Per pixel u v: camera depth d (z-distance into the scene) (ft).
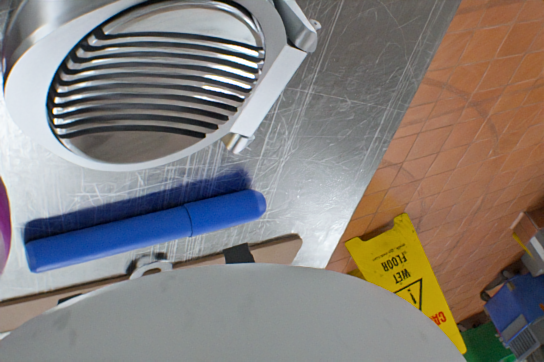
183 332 0.226
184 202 1.291
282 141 1.287
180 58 0.871
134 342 0.223
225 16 0.825
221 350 0.216
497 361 16.438
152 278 0.268
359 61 1.205
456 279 13.859
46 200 1.092
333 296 0.257
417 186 9.437
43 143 0.854
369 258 9.679
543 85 8.879
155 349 0.218
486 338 16.847
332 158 1.419
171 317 0.234
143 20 0.766
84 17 0.734
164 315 0.236
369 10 1.109
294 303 0.246
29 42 0.731
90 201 1.152
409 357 0.232
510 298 14.759
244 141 1.041
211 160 1.228
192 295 0.248
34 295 1.293
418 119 8.017
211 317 0.234
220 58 0.915
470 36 7.177
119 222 1.213
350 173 1.504
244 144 1.046
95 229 1.188
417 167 8.981
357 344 0.228
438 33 1.248
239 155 1.257
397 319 0.256
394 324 0.251
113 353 0.219
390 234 9.790
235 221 1.309
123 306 0.246
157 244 1.361
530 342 14.399
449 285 13.957
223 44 0.876
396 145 8.256
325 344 0.224
